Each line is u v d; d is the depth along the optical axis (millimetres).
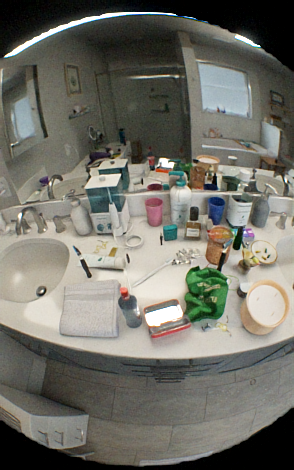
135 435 660
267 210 603
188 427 670
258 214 630
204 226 679
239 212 615
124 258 600
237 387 837
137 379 1028
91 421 754
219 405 764
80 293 521
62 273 831
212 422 657
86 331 432
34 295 757
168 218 764
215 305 431
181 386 949
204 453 342
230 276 529
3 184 739
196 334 420
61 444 279
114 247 674
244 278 514
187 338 416
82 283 553
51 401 803
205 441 505
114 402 894
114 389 975
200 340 406
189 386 938
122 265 585
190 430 643
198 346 395
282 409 419
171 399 882
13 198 805
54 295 548
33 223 864
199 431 616
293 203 638
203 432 597
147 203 716
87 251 677
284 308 356
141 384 996
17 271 827
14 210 830
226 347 377
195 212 583
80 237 738
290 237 622
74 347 422
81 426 599
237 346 371
